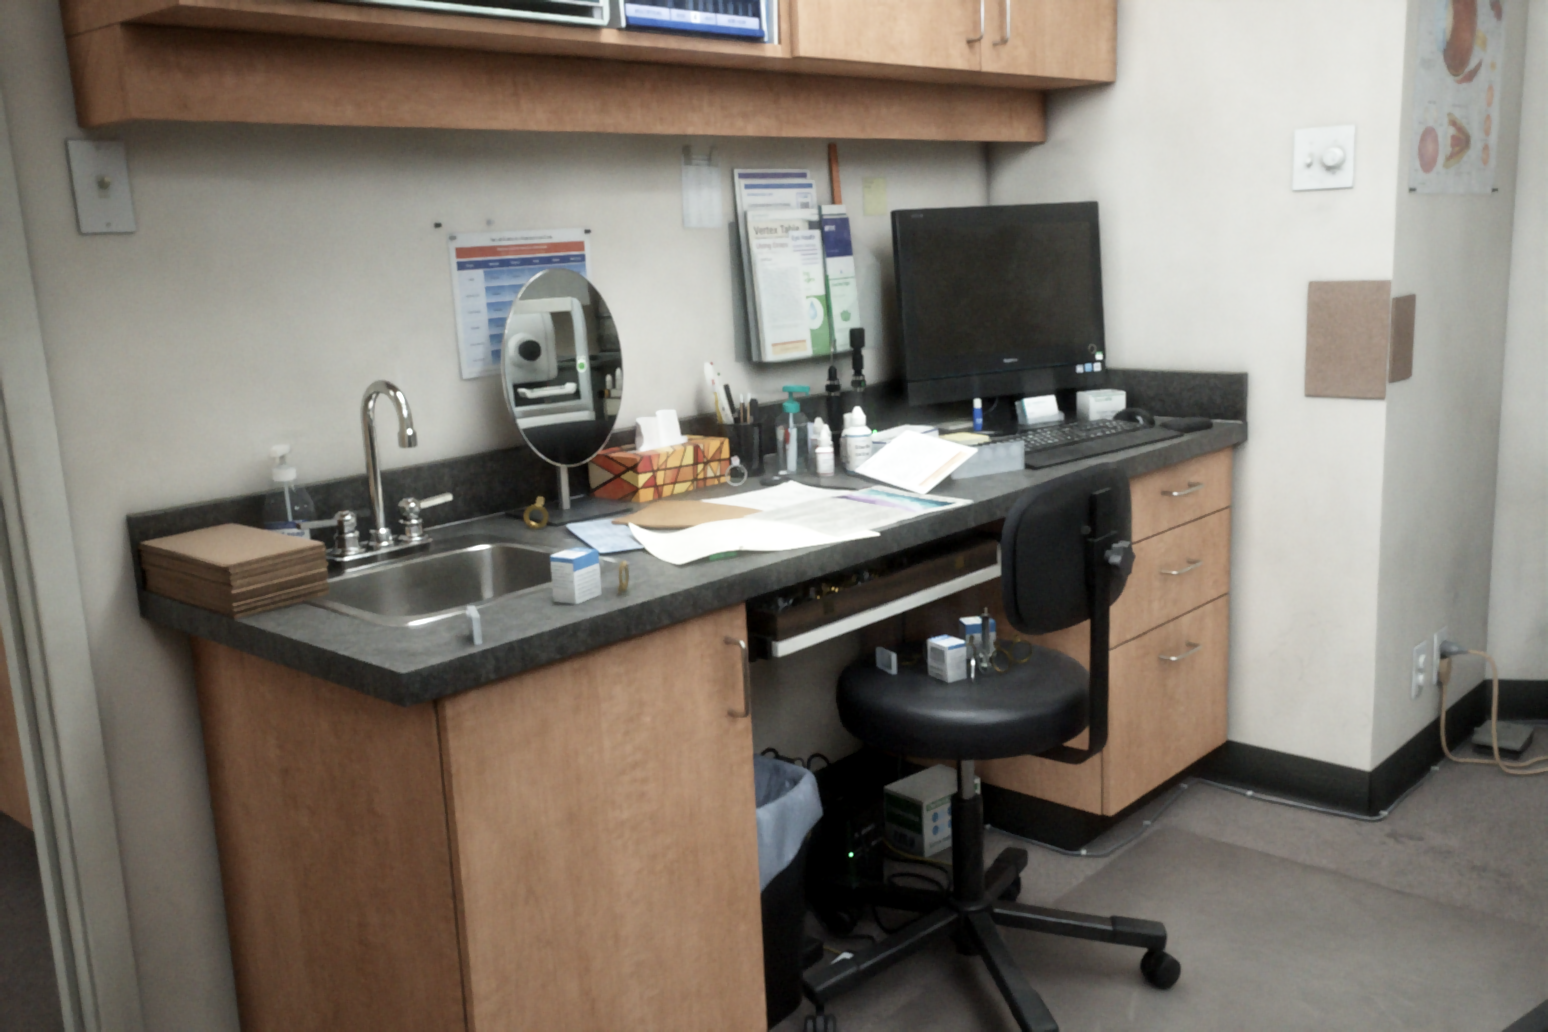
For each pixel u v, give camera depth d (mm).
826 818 2543
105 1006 1906
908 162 3000
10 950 2595
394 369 2136
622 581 1741
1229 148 2826
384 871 1688
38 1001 2413
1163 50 2882
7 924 2697
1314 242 2745
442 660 1499
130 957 1921
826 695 2987
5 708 2836
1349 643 2842
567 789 1677
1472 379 3072
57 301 1776
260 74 1775
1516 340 3210
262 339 1977
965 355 2879
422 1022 1690
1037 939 2448
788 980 2229
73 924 1898
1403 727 2983
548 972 1686
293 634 1627
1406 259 2705
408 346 2150
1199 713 2935
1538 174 3131
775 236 2673
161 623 1850
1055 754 2112
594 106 2167
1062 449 2580
